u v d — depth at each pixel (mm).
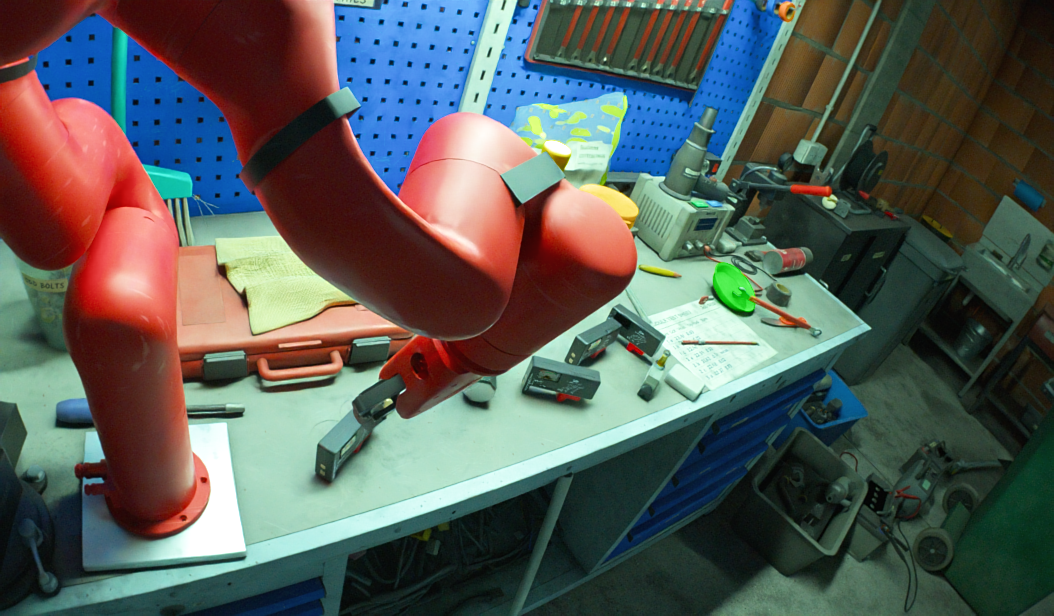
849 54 1905
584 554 1546
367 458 719
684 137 1623
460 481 733
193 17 217
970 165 3470
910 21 1961
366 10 928
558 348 1010
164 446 482
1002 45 2899
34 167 294
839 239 2019
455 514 729
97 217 354
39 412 592
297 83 236
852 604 1771
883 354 2879
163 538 530
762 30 1492
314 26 239
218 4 217
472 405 846
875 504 1965
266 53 234
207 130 911
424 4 1021
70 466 558
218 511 580
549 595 1465
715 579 1750
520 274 353
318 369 773
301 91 236
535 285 349
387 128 1112
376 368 848
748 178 1640
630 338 1048
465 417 824
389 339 834
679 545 1832
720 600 1686
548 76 1234
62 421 597
